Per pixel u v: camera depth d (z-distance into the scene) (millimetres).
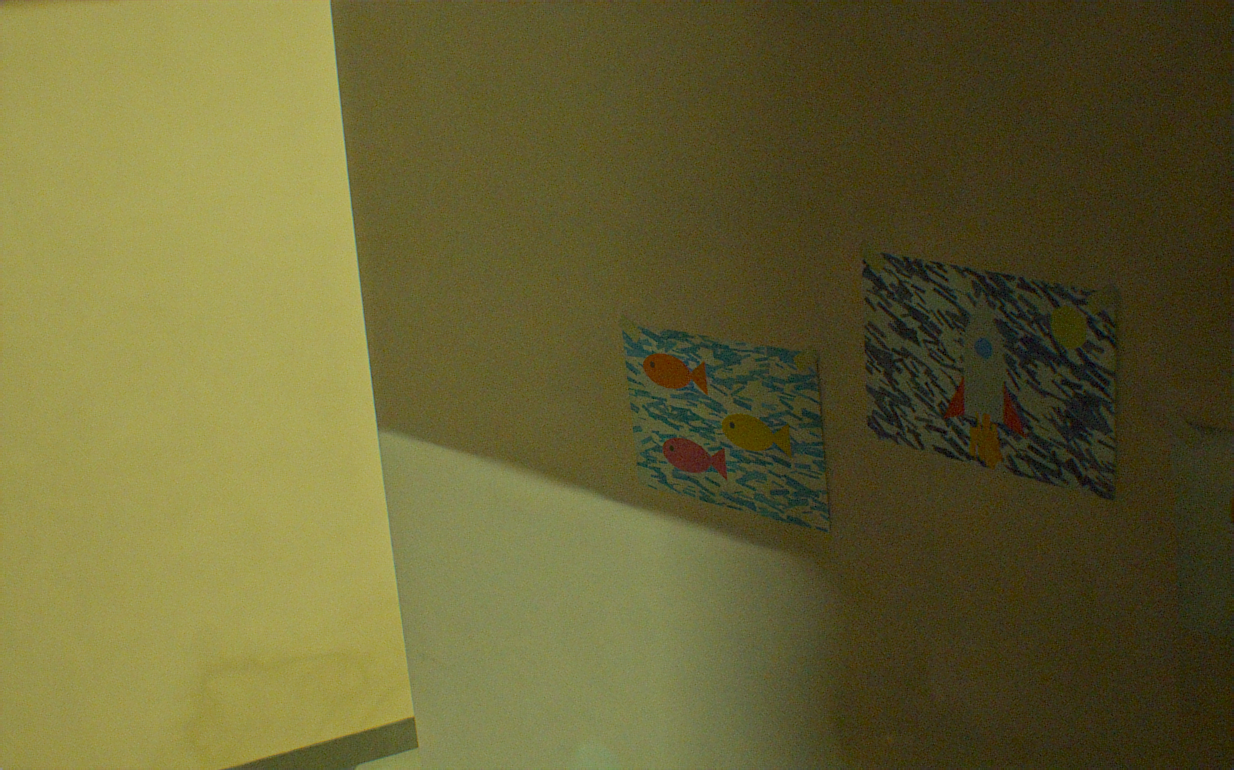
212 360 3734
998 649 2011
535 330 2480
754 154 2106
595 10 2243
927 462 2025
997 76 1831
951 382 1971
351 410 3913
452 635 2811
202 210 3663
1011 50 1810
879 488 2087
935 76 1888
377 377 2791
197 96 3611
